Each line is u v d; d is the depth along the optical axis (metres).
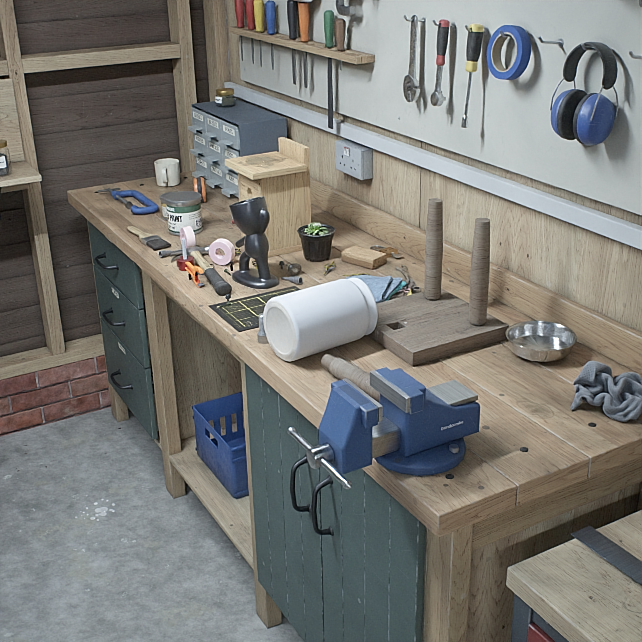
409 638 1.736
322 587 2.061
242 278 2.396
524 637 1.507
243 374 2.249
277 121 3.017
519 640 1.521
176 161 3.267
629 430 1.708
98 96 3.300
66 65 3.114
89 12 3.191
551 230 2.077
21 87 3.066
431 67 2.282
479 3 2.075
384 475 1.616
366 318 2.008
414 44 2.268
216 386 3.091
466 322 2.073
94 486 3.155
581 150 1.901
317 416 1.807
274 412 2.075
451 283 2.374
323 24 2.688
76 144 3.324
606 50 1.748
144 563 2.781
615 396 1.771
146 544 2.864
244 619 2.556
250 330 2.140
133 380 3.111
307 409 1.842
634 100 1.752
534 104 1.992
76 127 3.309
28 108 3.101
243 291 2.355
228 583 2.692
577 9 1.826
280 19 2.911
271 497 2.211
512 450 1.655
